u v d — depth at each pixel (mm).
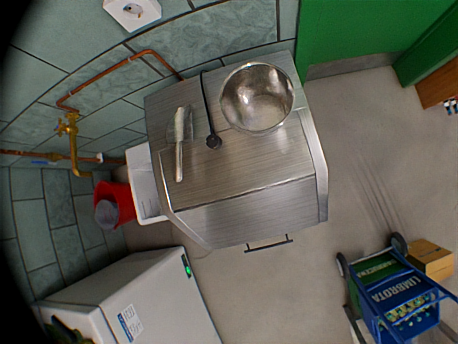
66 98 383
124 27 276
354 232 1257
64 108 414
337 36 866
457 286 1185
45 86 316
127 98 553
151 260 981
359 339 848
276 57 512
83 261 843
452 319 1152
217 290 1232
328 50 986
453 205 1254
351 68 1281
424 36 927
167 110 504
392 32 891
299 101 500
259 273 1242
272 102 497
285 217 587
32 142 487
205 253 1259
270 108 496
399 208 1264
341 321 1193
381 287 896
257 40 508
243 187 483
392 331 565
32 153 492
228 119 358
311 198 545
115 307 535
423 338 1146
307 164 485
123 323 531
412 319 801
